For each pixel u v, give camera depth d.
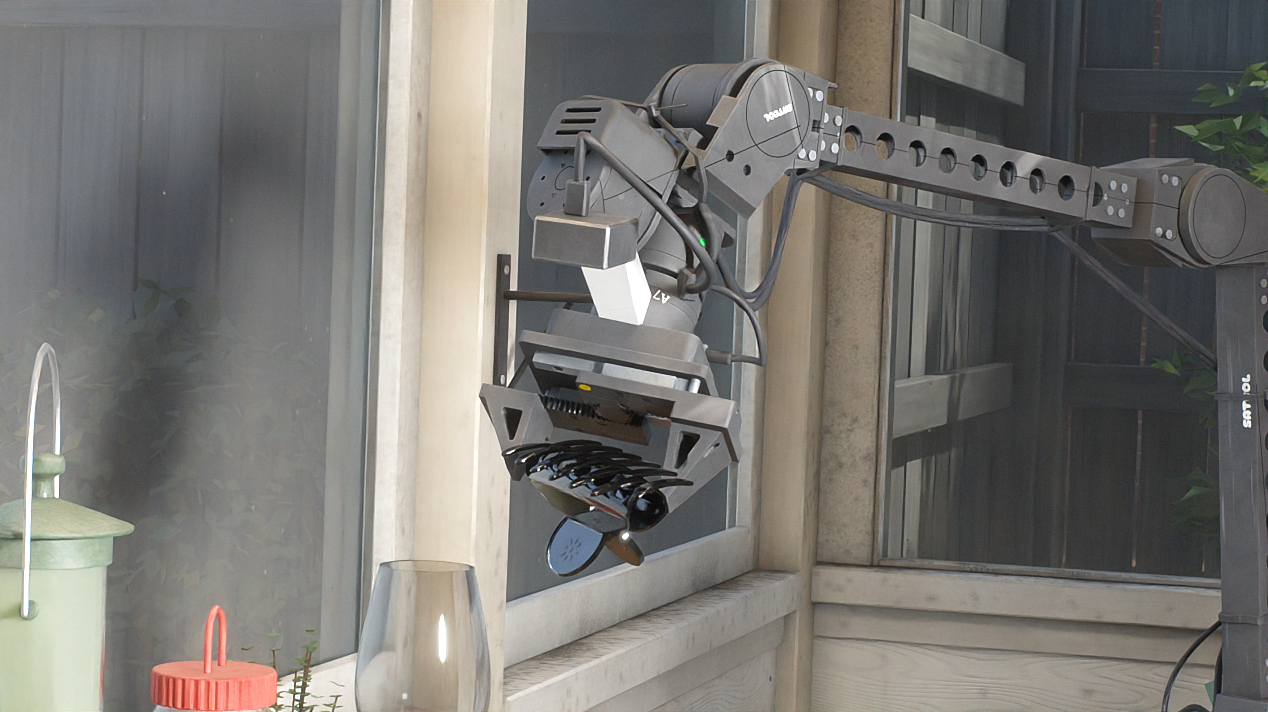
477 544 2.438
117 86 1.971
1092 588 3.549
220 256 2.143
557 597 2.826
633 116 1.577
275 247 2.238
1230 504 1.984
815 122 1.663
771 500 3.593
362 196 2.403
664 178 1.591
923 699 3.642
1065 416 3.623
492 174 2.430
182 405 2.093
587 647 2.850
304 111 2.280
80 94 1.921
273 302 2.239
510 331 2.493
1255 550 1.972
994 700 3.617
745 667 3.446
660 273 1.595
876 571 3.626
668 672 3.093
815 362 3.611
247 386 2.200
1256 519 1.968
